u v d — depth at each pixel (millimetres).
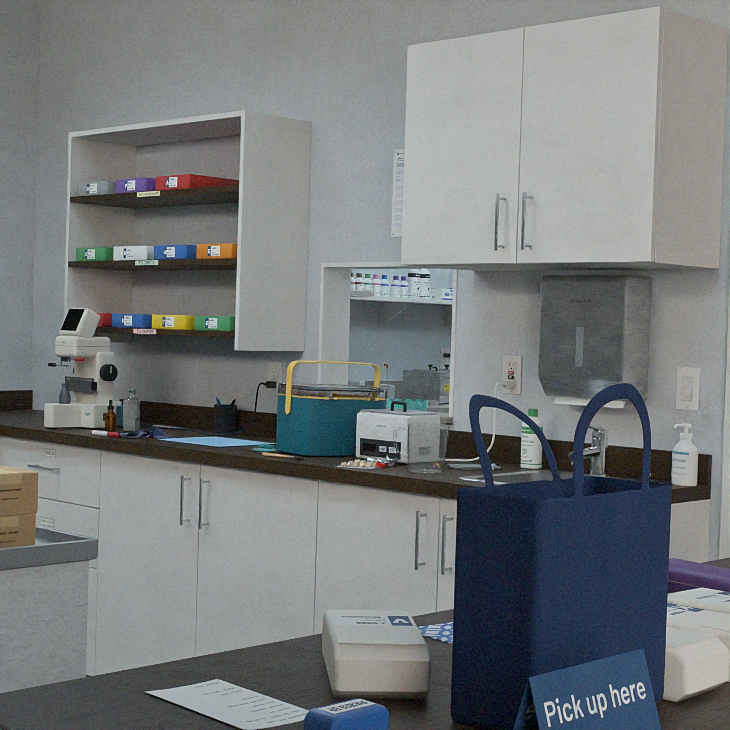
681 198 3584
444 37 4398
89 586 4715
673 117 3542
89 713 1204
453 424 4367
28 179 5942
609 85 3582
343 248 4702
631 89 3536
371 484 3780
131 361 5506
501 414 4237
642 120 3514
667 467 3817
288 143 4737
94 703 1236
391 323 7585
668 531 1291
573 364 3895
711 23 3653
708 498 3738
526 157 3763
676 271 3822
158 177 4922
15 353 5930
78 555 2709
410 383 7325
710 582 1788
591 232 3618
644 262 3531
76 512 4768
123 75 5548
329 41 4751
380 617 1394
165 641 4432
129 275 5489
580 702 1058
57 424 4924
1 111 5837
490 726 1183
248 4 5036
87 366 5020
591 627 1206
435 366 7857
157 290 5394
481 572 1192
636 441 3908
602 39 3597
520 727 1040
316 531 3964
